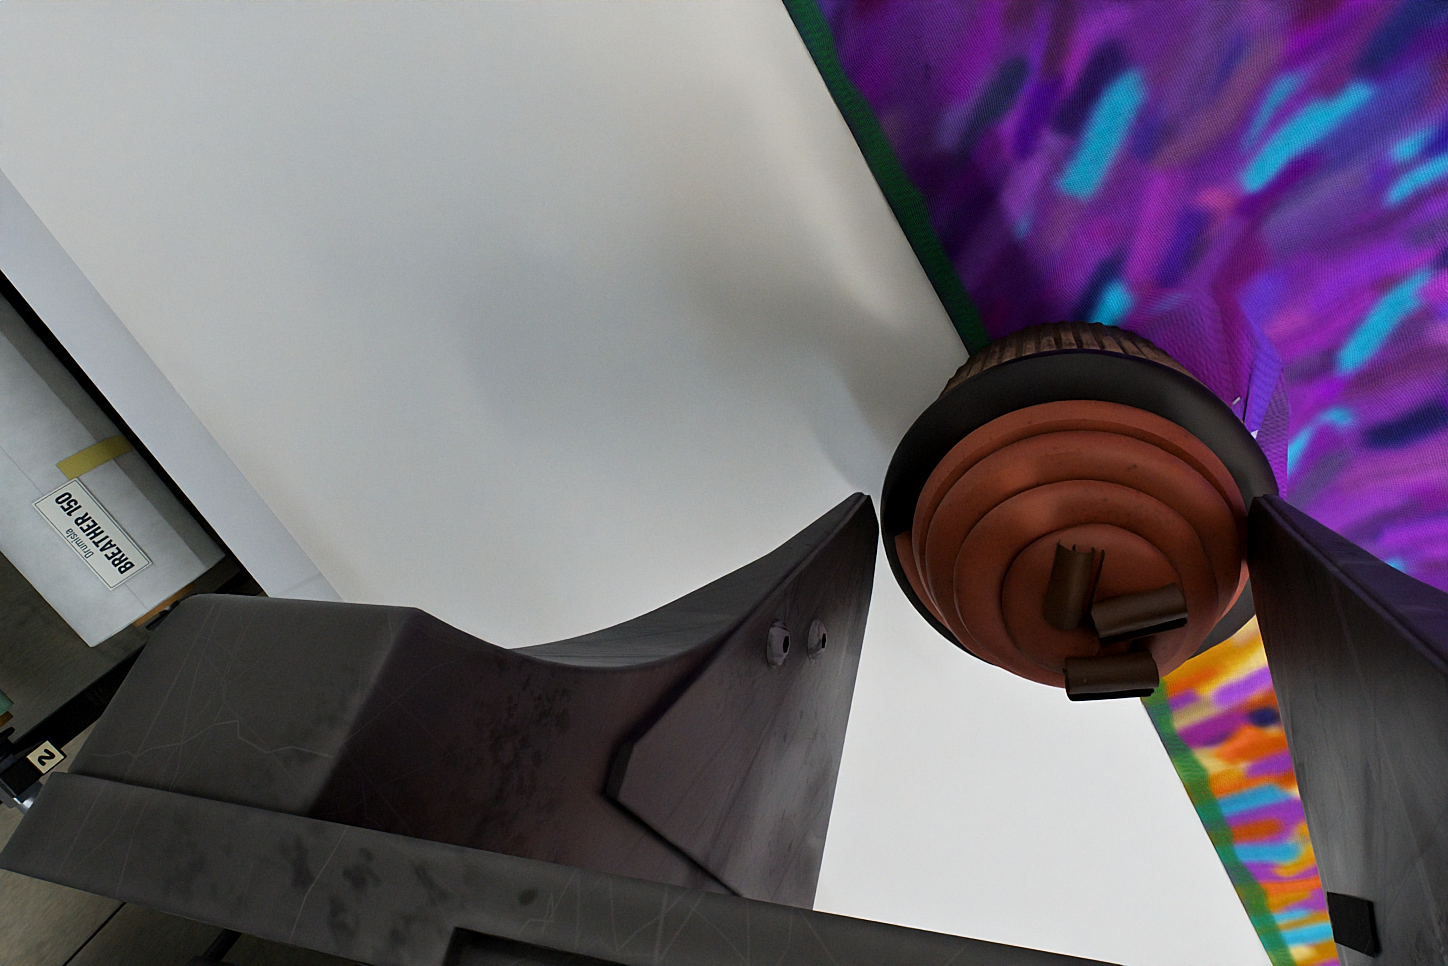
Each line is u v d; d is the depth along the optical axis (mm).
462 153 189
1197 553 126
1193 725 199
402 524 244
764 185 173
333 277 213
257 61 193
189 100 203
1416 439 156
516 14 172
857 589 142
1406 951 83
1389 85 137
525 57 176
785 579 110
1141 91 147
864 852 250
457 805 53
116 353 251
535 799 60
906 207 167
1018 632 132
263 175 206
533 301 200
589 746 67
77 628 1039
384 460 236
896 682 219
